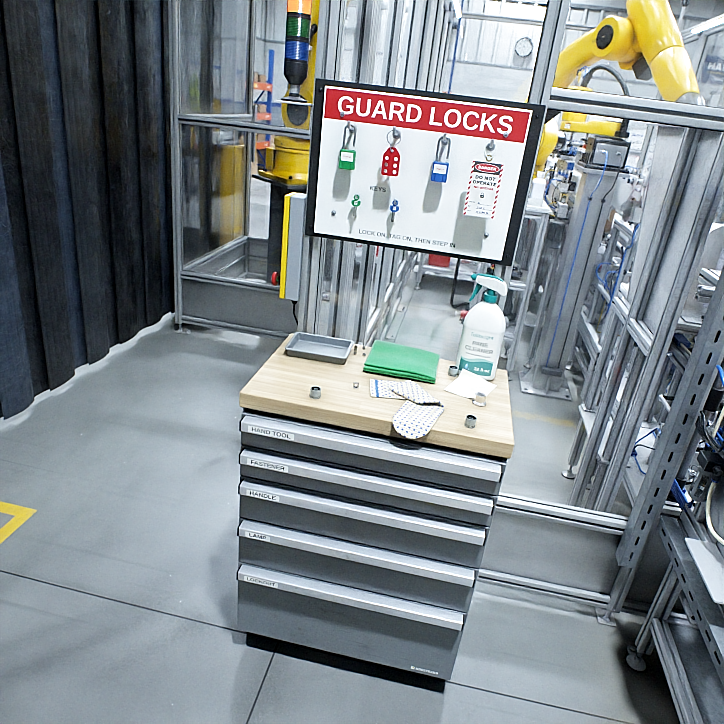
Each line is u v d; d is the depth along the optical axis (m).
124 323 3.365
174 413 2.829
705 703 1.433
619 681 1.713
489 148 1.374
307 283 1.639
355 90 1.380
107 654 1.611
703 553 1.368
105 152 2.939
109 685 1.529
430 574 1.387
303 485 1.388
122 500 2.209
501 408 1.387
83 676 1.543
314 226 1.531
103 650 1.621
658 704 1.654
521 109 1.331
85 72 2.650
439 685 1.641
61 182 2.666
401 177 1.440
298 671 1.633
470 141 1.378
